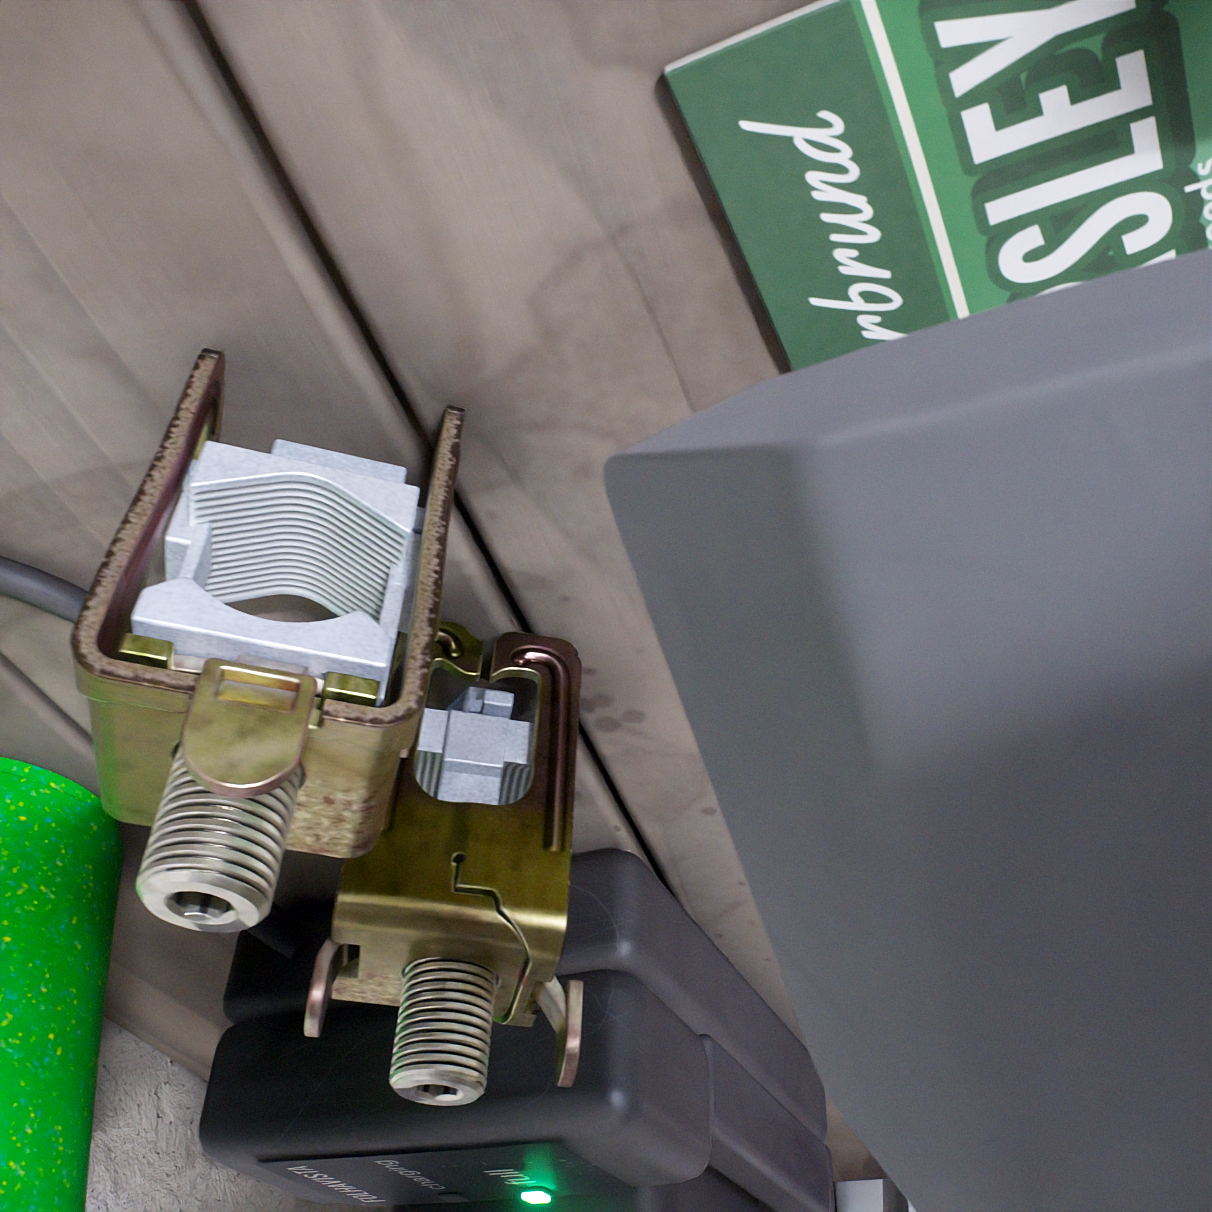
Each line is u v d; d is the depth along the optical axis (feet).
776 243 0.447
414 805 0.564
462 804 0.569
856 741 0.176
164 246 0.466
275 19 0.392
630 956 0.770
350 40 0.398
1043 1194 0.207
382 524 0.479
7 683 0.712
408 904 0.532
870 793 0.181
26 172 0.439
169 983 1.083
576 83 0.408
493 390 0.517
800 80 0.397
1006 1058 0.191
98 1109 1.163
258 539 0.499
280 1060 0.827
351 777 0.428
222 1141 0.810
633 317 0.484
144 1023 1.175
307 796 0.440
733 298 0.475
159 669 0.387
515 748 0.611
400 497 0.483
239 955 0.907
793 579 0.168
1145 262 0.445
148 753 0.421
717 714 0.236
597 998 0.750
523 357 0.503
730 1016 0.908
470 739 0.601
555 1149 0.732
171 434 0.453
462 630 0.639
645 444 0.212
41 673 0.700
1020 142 0.410
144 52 0.402
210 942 1.003
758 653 0.196
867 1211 6.099
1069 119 0.402
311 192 0.445
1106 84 0.390
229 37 0.398
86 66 0.406
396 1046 0.540
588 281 0.472
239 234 0.461
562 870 0.554
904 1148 0.266
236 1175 1.370
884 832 0.183
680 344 0.494
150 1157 1.226
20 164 0.437
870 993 0.232
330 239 0.462
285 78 0.410
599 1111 0.707
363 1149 0.771
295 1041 0.832
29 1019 0.674
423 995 0.545
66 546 0.609
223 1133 0.812
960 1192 0.240
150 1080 1.253
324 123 0.423
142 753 0.421
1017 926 0.171
